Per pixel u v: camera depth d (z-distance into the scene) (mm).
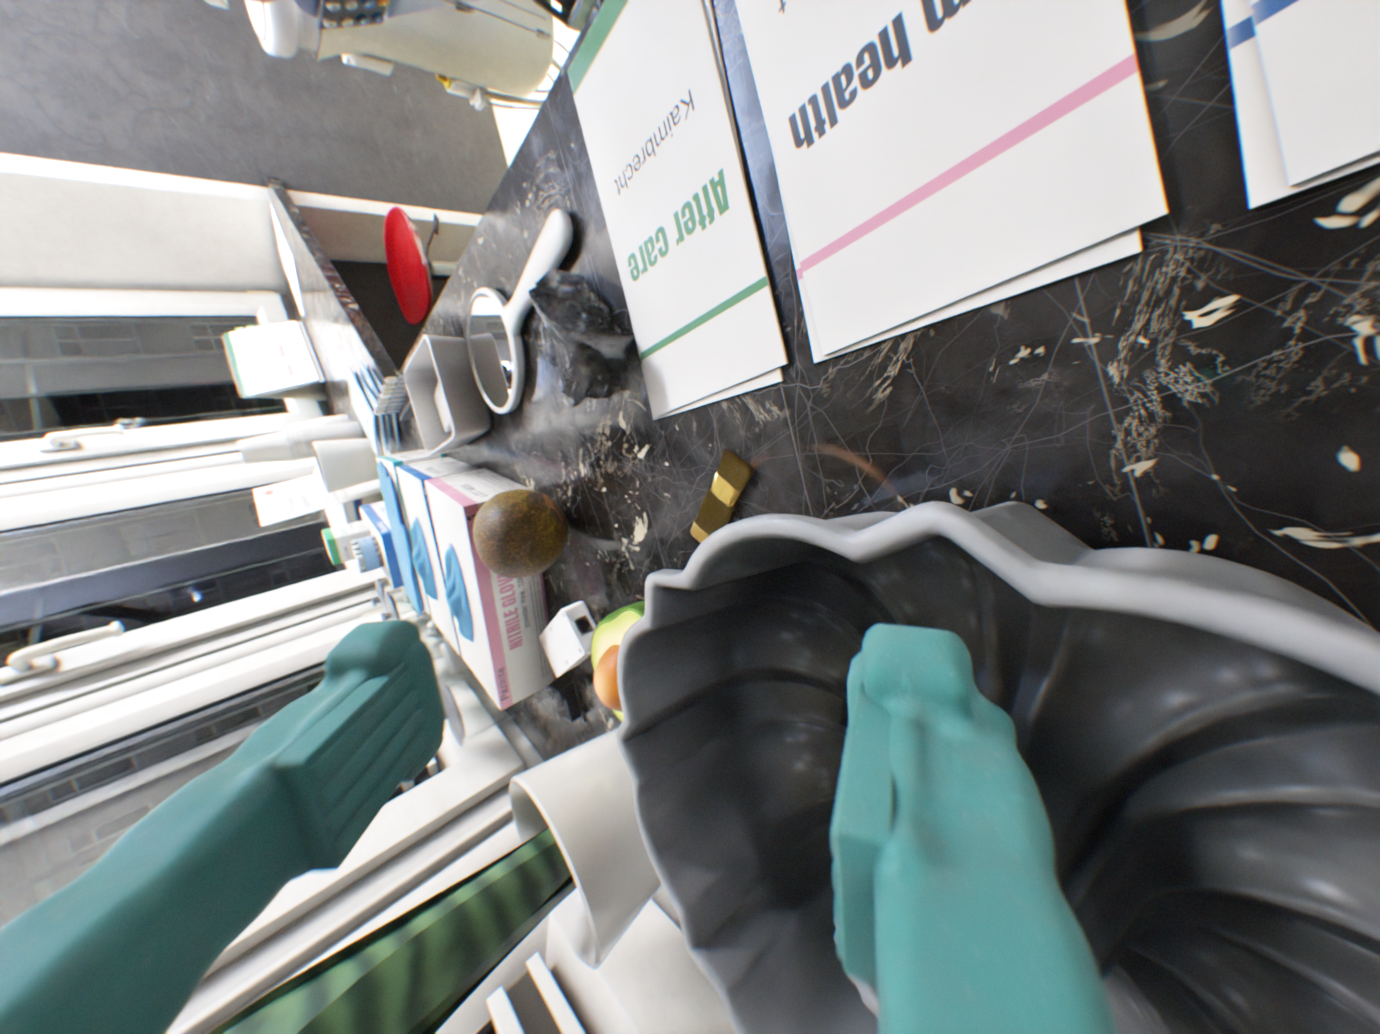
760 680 250
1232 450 120
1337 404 107
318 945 472
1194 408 123
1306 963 126
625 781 320
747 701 247
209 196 1464
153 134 1395
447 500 465
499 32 1246
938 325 164
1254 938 131
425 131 1876
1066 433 144
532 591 500
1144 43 115
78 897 56
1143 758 138
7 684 854
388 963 246
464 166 1961
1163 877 134
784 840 241
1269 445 115
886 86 156
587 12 667
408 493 609
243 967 457
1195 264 117
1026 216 137
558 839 280
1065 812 135
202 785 72
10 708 842
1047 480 151
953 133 145
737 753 248
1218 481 123
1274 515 117
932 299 160
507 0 1225
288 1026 229
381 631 102
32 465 1260
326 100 1675
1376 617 110
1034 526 114
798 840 244
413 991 243
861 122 164
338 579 1180
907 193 159
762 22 182
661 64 223
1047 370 144
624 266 278
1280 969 131
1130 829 134
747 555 153
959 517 86
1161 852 135
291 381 1532
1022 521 113
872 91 159
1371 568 109
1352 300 102
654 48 223
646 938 379
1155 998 155
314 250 1206
